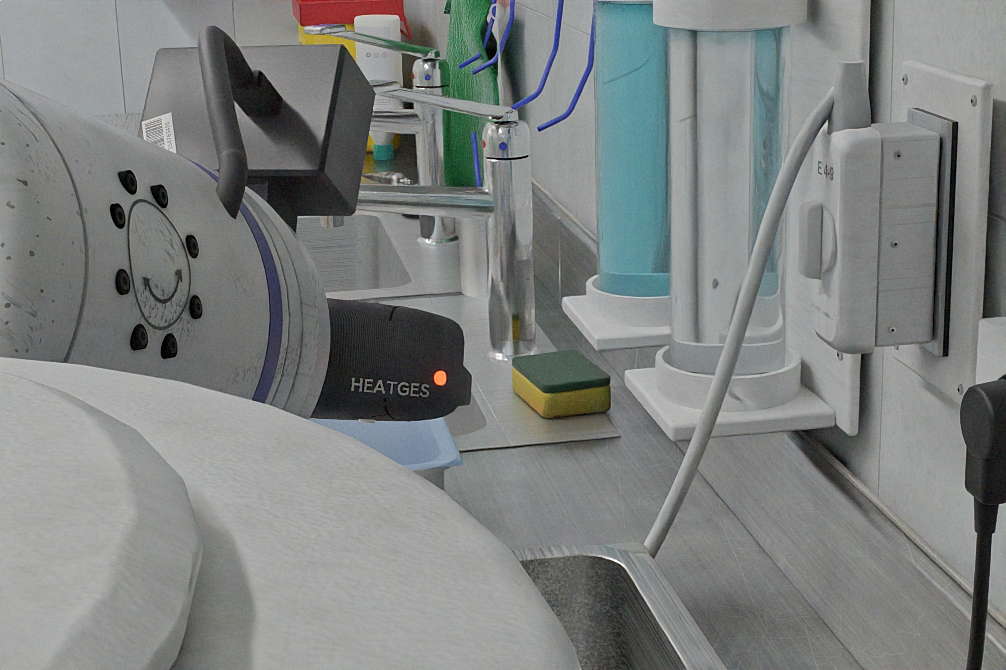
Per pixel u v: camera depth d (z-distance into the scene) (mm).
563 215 1823
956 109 848
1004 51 825
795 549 1125
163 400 180
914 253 866
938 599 898
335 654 120
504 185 1590
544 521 1260
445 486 1335
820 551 1076
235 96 510
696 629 656
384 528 144
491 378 1596
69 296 338
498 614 129
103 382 187
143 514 124
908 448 983
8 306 324
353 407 523
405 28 2995
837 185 854
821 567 1077
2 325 324
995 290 856
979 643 758
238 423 172
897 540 957
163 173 401
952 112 852
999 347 738
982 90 819
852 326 869
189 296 389
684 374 1060
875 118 993
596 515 1268
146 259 370
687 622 655
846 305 866
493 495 1313
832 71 1011
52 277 332
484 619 128
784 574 1155
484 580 135
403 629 125
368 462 162
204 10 2925
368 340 524
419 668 119
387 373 526
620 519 1259
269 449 163
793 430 1050
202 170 441
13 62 2890
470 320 1793
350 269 2357
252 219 443
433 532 144
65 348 341
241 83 502
